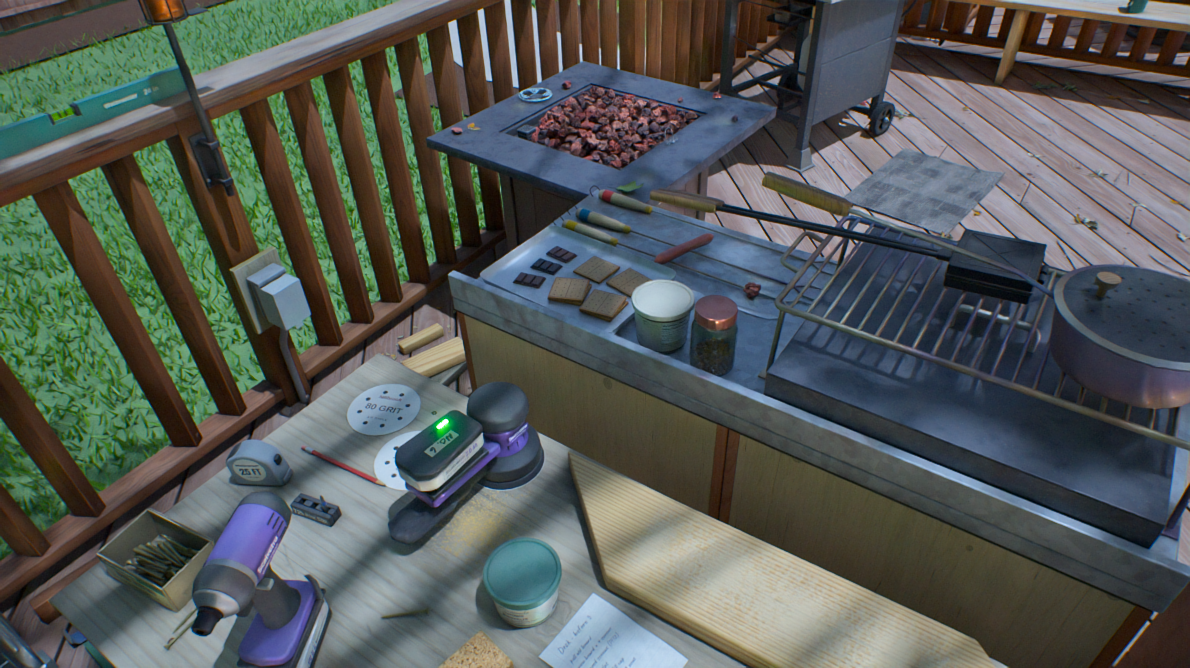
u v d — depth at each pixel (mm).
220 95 1869
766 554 1007
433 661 949
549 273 1412
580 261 1443
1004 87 4212
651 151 2274
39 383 3489
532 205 2504
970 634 1084
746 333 1266
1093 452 926
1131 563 870
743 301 1334
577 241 1491
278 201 2190
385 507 1138
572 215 1584
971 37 4521
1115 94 4084
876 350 1086
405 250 2714
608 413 1294
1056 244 2997
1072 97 4075
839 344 1099
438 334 2669
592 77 2752
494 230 3071
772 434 1094
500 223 3048
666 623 977
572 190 2113
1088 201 3241
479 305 1339
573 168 2207
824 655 898
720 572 988
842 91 3476
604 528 1049
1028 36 4343
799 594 959
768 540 1232
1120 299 921
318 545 1089
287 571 1058
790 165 3558
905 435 981
